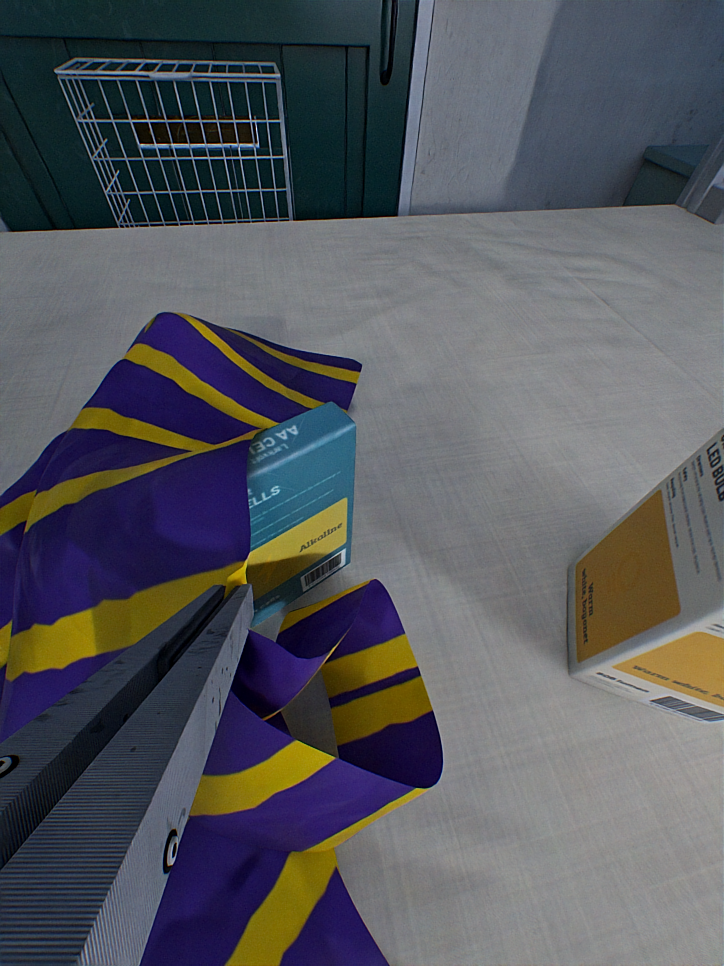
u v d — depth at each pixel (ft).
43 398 0.936
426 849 0.471
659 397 1.010
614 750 0.538
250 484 0.380
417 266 1.431
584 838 0.482
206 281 1.312
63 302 1.203
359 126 2.782
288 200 2.810
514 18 2.460
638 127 3.041
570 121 2.930
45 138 2.544
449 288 1.335
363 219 1.692
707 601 0.366
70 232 1.515
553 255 1.525
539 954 0.423
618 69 2.747
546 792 0.508
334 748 0.530
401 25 2.403
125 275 1.320
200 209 2.993
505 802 0.500
